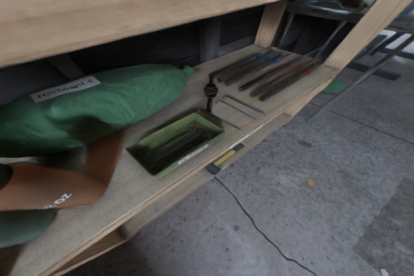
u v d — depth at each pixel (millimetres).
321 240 699
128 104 376
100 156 395
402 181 866
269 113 487
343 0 678
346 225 734
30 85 452
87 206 319
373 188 843
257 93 533
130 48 545
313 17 1150
